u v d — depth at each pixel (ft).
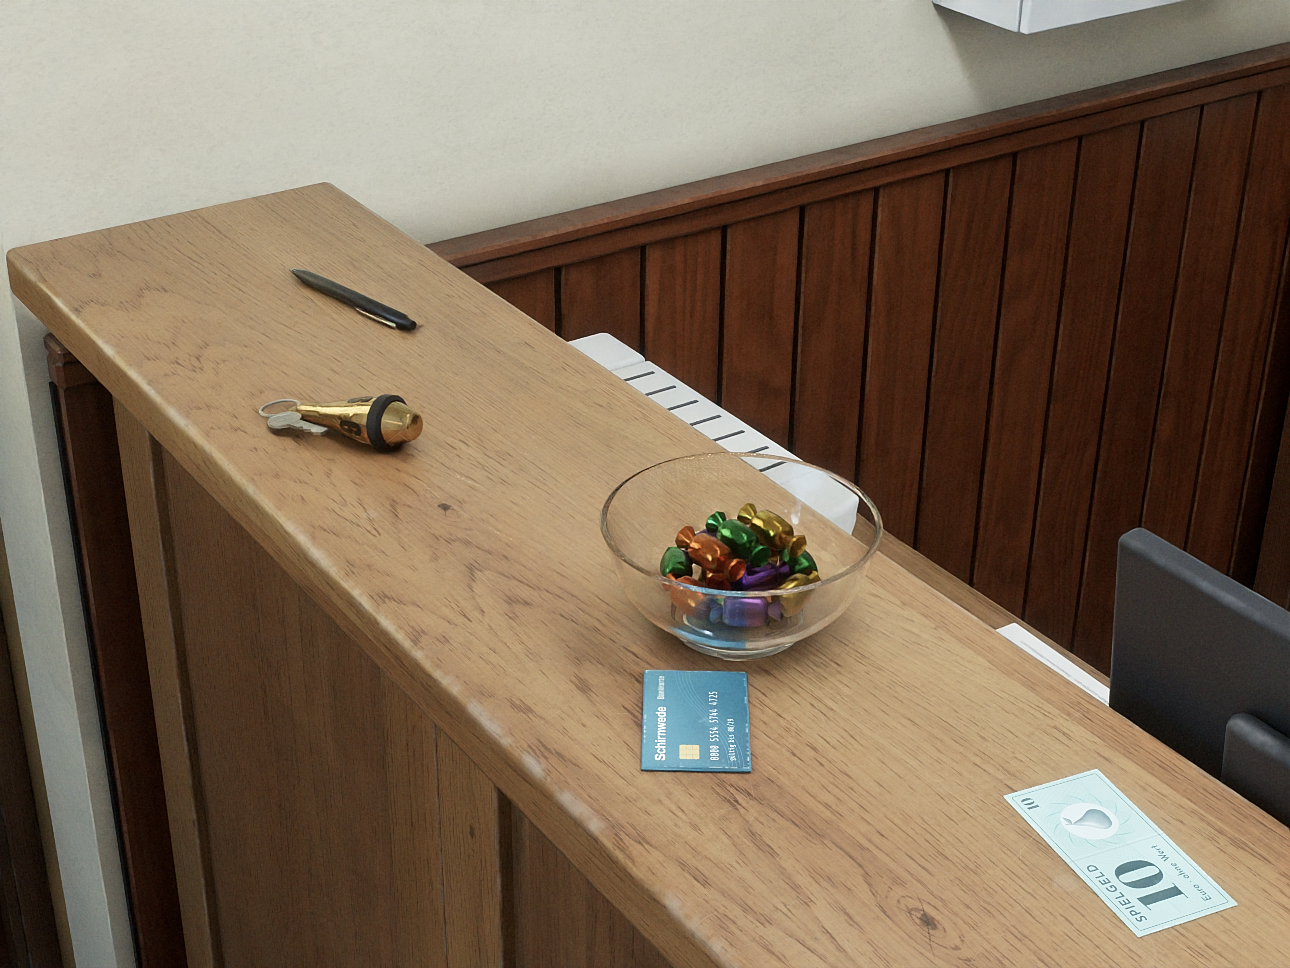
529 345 4.632
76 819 6.401
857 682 3.465
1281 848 3.088
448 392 4.419
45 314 4.938
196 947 6.291
